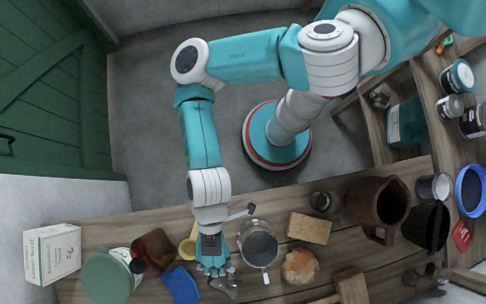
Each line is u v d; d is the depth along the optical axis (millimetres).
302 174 1513
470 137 675
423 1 201
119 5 1251
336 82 312
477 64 679
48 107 874
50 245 495
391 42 290
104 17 1309
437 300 583
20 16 662
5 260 462
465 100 715
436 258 664
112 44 1463
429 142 1065
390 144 1091
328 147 1535
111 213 1181
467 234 659
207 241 407
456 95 640
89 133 1180
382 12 272
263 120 1383
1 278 427
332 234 664
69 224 640
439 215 561
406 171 689
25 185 613
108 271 514
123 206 1342
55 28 917
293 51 305
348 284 595
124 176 1445
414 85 1067
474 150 697
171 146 1506
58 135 934
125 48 1563
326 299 614
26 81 710
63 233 553
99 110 1365
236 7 1537
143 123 1515
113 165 1483
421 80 712
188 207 660
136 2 1272
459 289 580
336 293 624
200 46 390
